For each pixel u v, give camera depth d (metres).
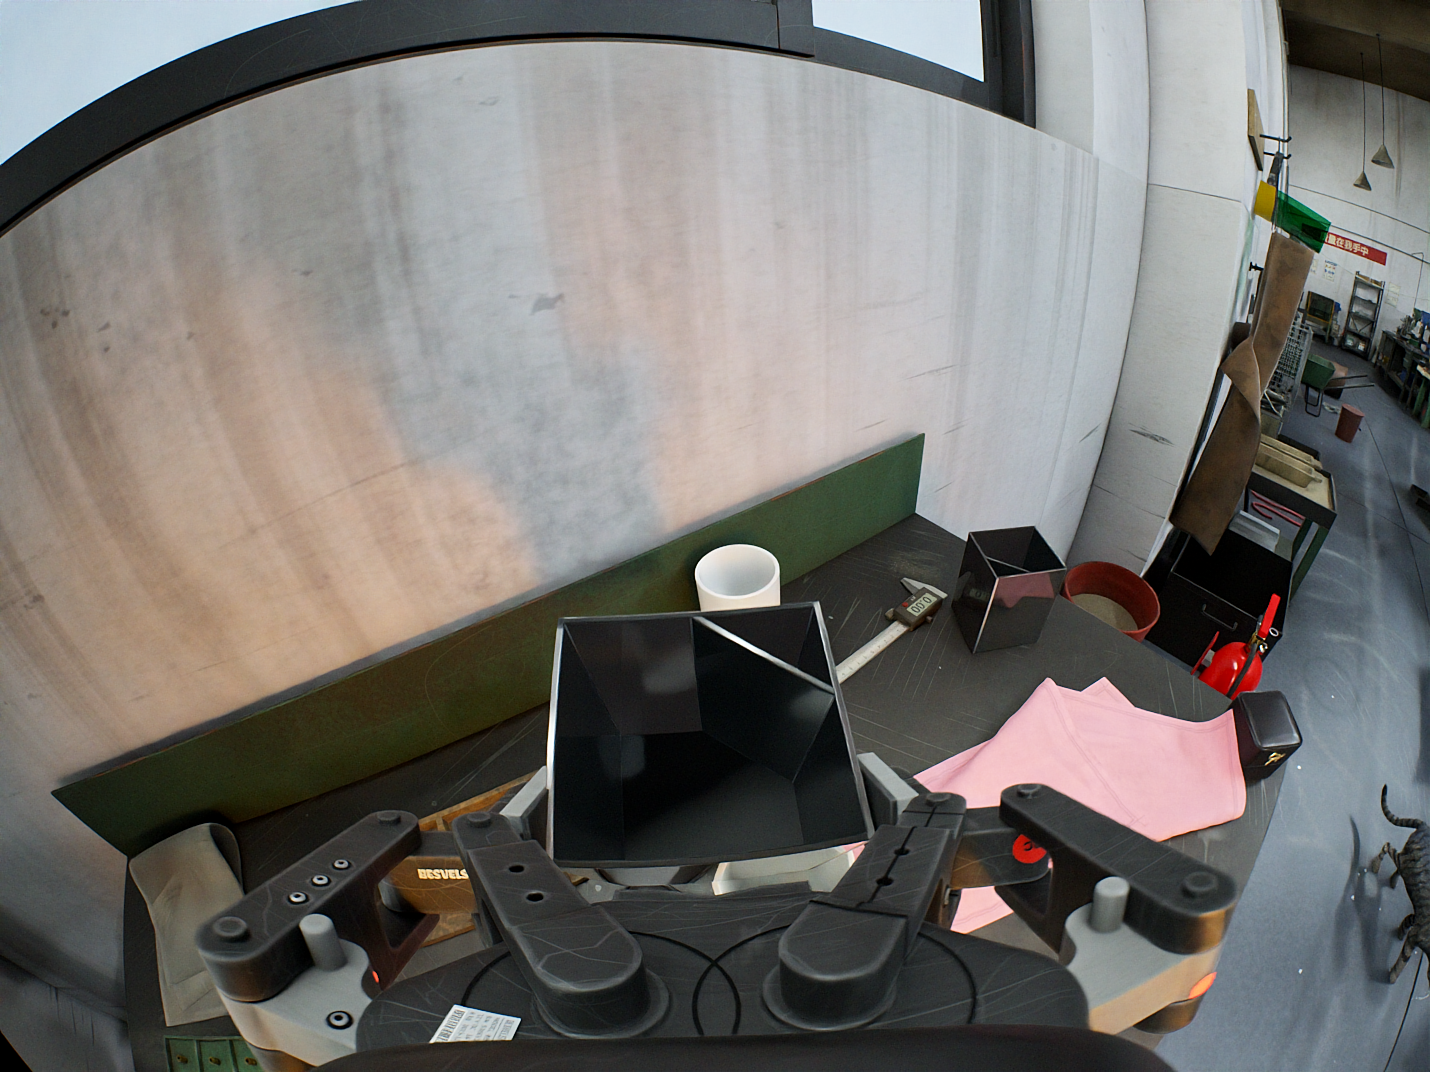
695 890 0.288
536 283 0.316
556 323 0.337
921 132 0.449
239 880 0.206
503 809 0.088
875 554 0.610
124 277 0.133
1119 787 0.310
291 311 0.222
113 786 0.156
